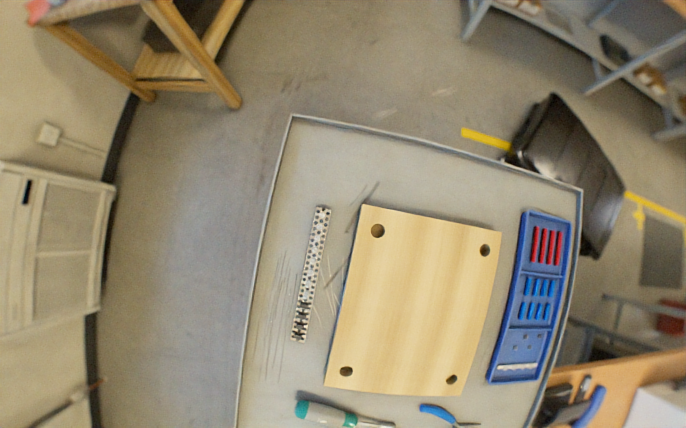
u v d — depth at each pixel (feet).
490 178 1.116
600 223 3.049
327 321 1.034
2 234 1.454
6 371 1.526
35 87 1.822
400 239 1.008
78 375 2.764
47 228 2.164
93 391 3.037
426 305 0.975
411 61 4.048
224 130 3.862
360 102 3.931
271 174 3.777
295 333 0.983
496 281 1.056
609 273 3.589
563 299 1.039
